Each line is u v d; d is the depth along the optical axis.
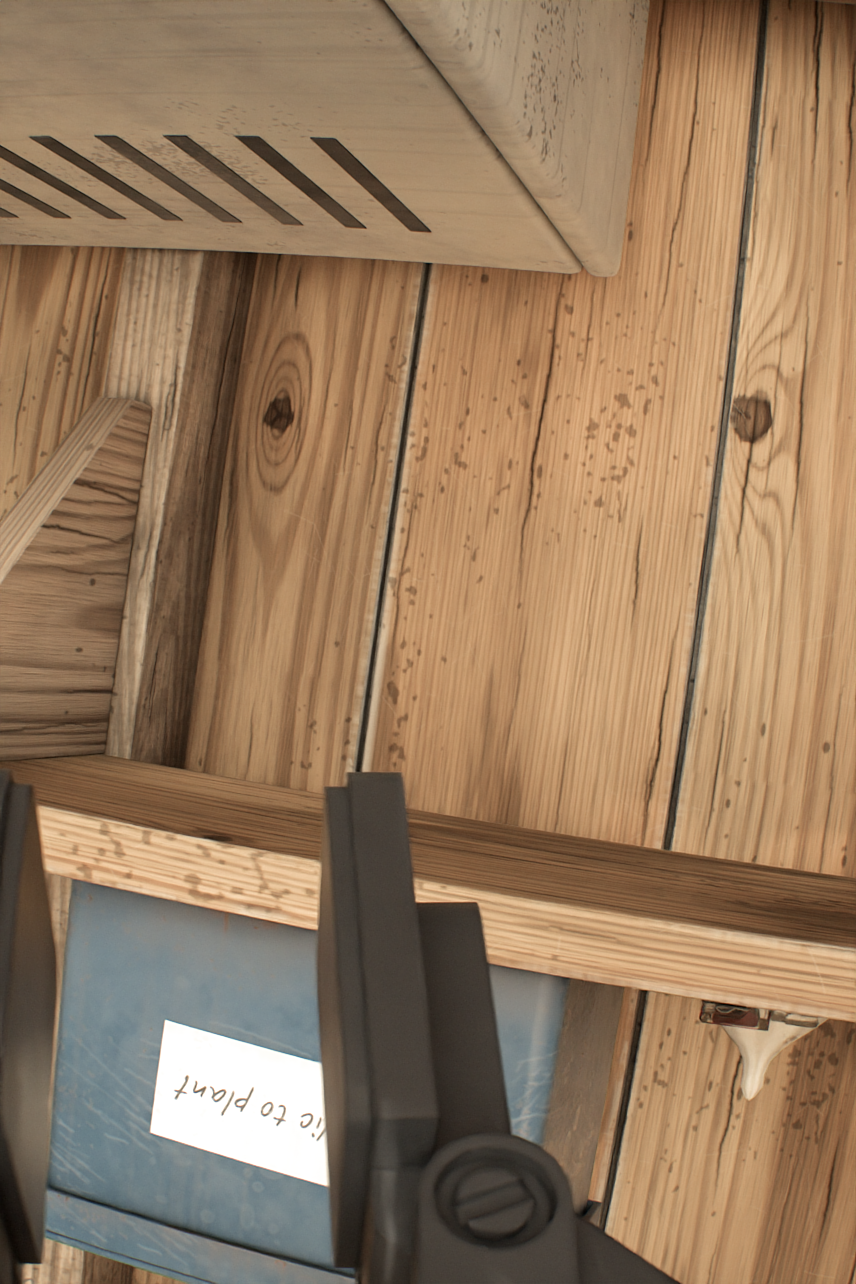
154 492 0.684
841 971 0.435
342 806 0.147
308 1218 0.494
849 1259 0.657
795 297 0.677
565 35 0.479
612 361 0.697
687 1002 0.681
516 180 0.503
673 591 0.688
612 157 0.572
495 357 0.711
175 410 0.683
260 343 0.740
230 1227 0.502
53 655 0.629
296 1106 0.496
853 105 0.671
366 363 0.727
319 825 0.557
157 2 0.367
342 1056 0.126
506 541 0.708
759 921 0.467
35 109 0.469
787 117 0.679
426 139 0.463
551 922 0.457
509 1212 0.118
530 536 0.705
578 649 0.698
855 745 0.666
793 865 0.671
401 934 0.135
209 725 0.742
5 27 0.392
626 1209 0.684
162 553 0.689
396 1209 0.123
